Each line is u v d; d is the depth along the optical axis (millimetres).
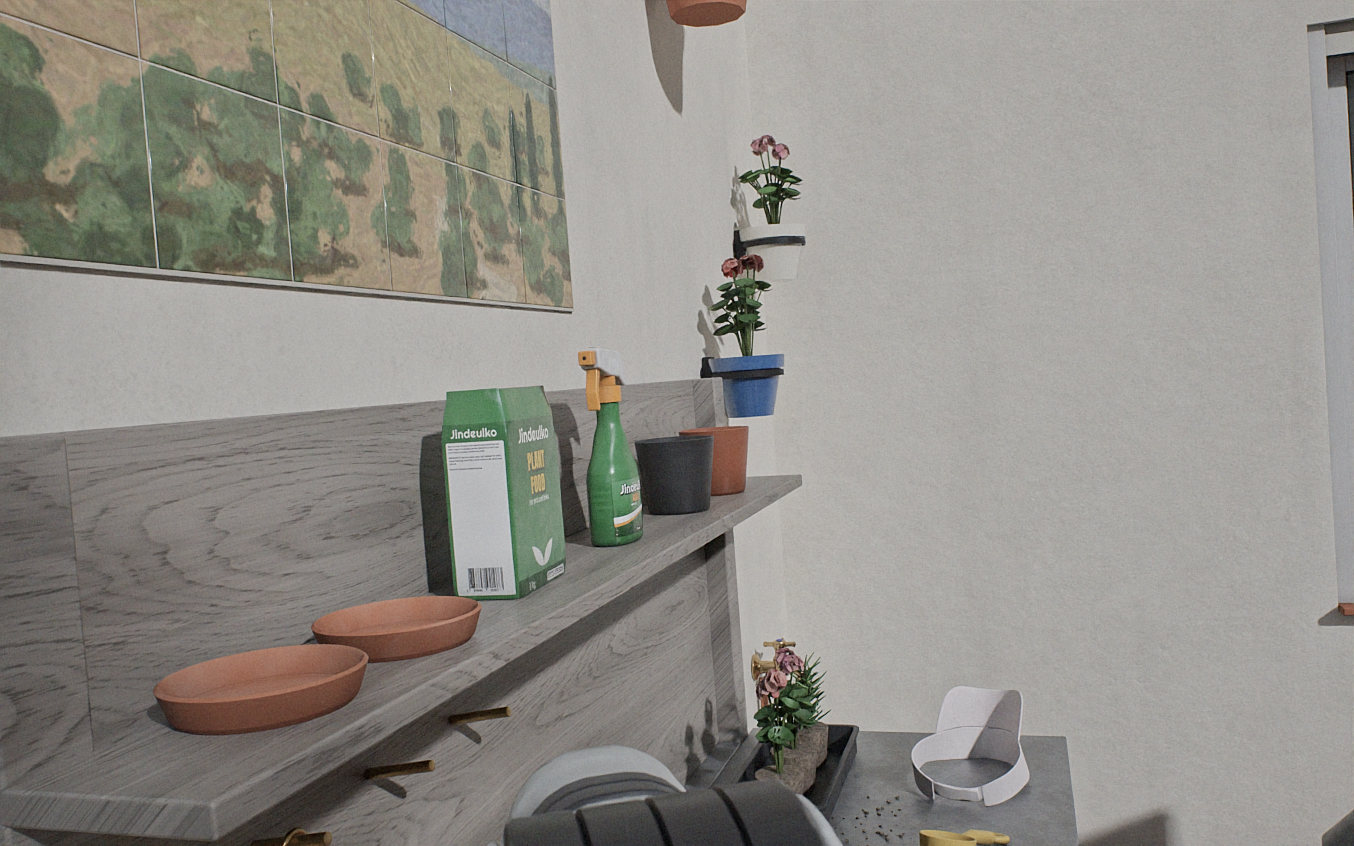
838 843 271
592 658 1382
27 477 576
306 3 956
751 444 2427
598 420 1239
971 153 2477
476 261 1229
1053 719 2491
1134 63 2368
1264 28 2291
